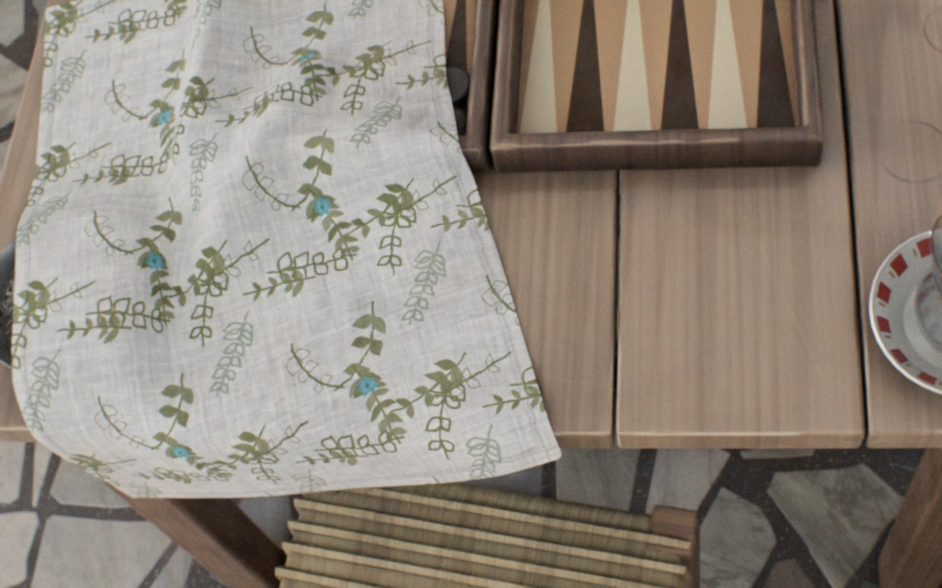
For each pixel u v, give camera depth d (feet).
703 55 2.764
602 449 4.173
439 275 2.643
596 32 2.830
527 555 3.066
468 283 2.626
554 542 3.057
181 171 2.757
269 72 2.886
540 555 3.061
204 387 2.609
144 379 2.597
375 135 2.694
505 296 2.601
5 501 4.395
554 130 2.735
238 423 2.561
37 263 2.694
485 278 2.625
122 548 4.259
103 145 2.913
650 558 3.010
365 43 2.901
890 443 2.409
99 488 4.366
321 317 2.639
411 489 3.179
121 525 4.296
